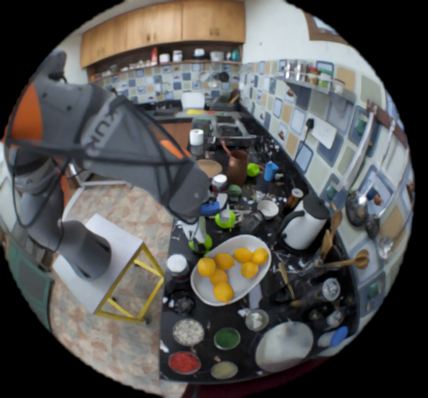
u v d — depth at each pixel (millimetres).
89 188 2040
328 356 147
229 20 1102
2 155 366
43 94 83
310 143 649
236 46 1644
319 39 295
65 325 616
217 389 195
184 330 348
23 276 464
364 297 223
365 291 233
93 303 419
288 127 849
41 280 734
